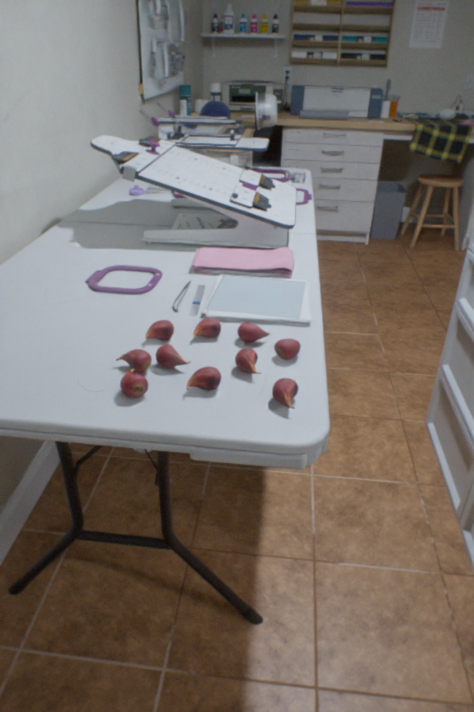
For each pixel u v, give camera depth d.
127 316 1.009
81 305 1.047
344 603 1.310
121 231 1.461
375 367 2.286
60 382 0.810
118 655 1.186
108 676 1.145
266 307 1.030
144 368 0.827
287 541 1.474
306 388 0.809
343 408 2.023
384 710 1.093
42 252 1.306
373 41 3.556
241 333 0.912
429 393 2.121
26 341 0.918
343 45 3.599
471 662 1.183
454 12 3.492
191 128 2.806
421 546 1.465
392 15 3.463
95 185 1.909
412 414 1.997
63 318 0.997
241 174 1.537
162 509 1.100
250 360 0.823
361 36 3.562
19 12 1.298
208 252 1.260
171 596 1.319
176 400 0.775
